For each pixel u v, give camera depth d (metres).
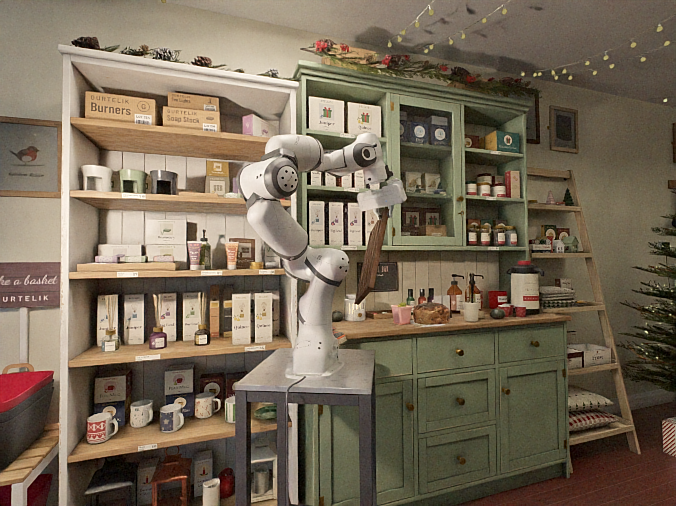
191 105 1.504
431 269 2.144
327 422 1.448
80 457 1.273
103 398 1.483
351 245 1.762
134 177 1.416
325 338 1.120
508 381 1.762
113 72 1.372
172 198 1.391
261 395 0.984
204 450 1.709
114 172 1.510
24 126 1.522
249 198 1.010
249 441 1.005
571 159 2.580
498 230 2.075
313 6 1.764
